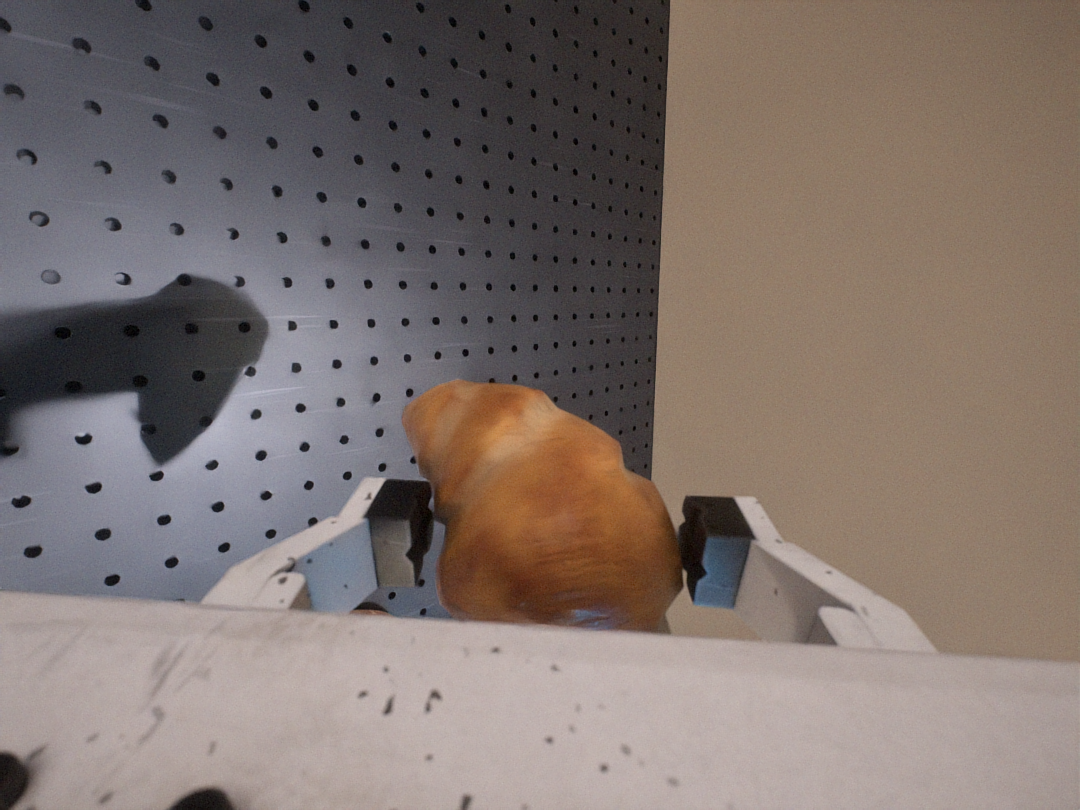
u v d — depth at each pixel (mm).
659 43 486
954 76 345
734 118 458
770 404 472
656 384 563
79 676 55
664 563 95
